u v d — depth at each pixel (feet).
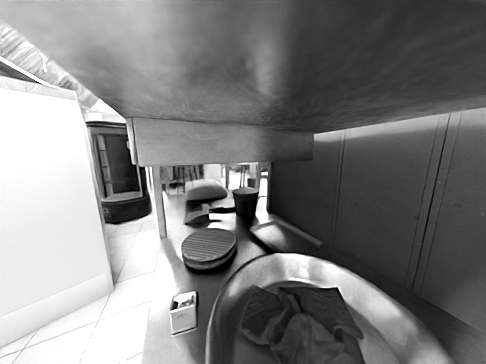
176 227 3.227
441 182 1.519
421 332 0.943
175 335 1.273
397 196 1.831
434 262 1.608
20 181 1.665
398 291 1.660
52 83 9.365
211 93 0.857
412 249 1.752
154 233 4.174
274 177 4.054
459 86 0.809
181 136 1.513
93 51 0.506
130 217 4.902
